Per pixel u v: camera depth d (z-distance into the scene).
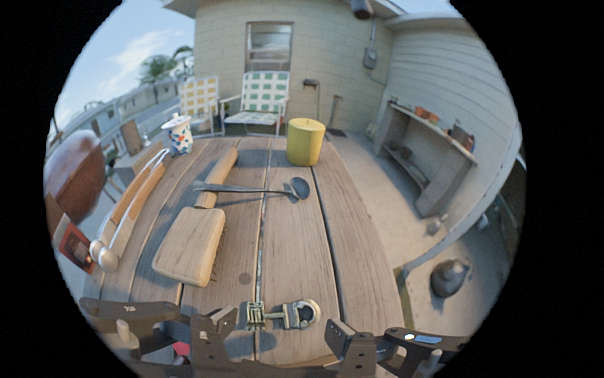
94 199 0.166
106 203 0.647
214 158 0.276
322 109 2.188
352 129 2.427
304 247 0.152
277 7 0.934
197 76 1.616
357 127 2.392
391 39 1.056
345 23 1.067
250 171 0.251
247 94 1.390
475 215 0.178
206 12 0.784
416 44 0.661
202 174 0.234
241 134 1.874
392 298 0.092
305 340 0.072
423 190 0.930
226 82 1.790
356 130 2.436
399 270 0.588
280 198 0.209
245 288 0.110
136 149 0.637
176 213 0.164
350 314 0.089
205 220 0.123
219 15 0.902
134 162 0.568
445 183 0.650
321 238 0.162
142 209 0.154
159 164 0.209
